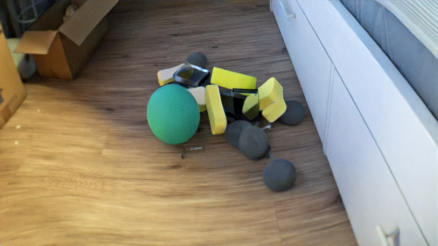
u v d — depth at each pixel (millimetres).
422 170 325
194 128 866
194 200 705
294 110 968
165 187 739
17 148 777
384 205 428
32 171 703
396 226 369
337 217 629
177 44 1480
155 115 819
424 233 298
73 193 659
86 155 806
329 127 776
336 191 707
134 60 1353
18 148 777
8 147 778
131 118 998
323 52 804
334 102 728
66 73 1170
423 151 329
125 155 835
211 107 933
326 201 682
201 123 987
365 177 526
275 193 725
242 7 1844
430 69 372
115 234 570
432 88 365
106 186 708
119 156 827
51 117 943
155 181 755
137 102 1081
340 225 605
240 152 868
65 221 580
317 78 879
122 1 2046
